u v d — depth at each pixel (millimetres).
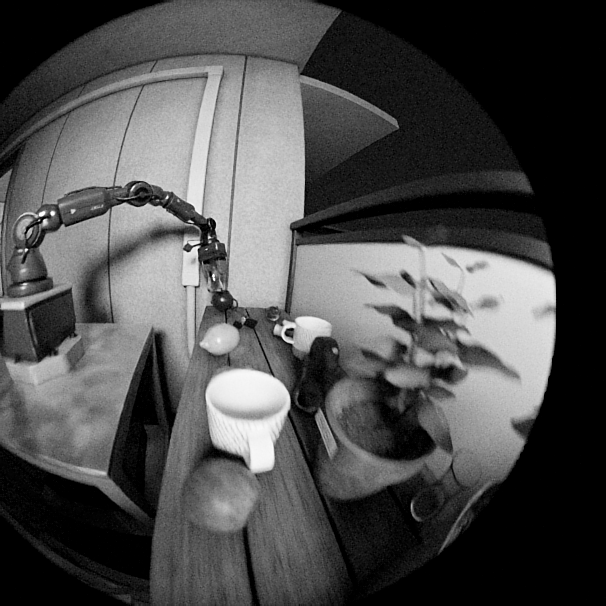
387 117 739
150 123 621
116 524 244
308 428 246
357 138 1210
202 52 420
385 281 100
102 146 618
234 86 583
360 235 392
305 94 804
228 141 705
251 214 821
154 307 898
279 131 700
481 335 111
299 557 62
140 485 407
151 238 808
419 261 236
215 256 642
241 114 656
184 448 202
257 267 891
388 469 74
